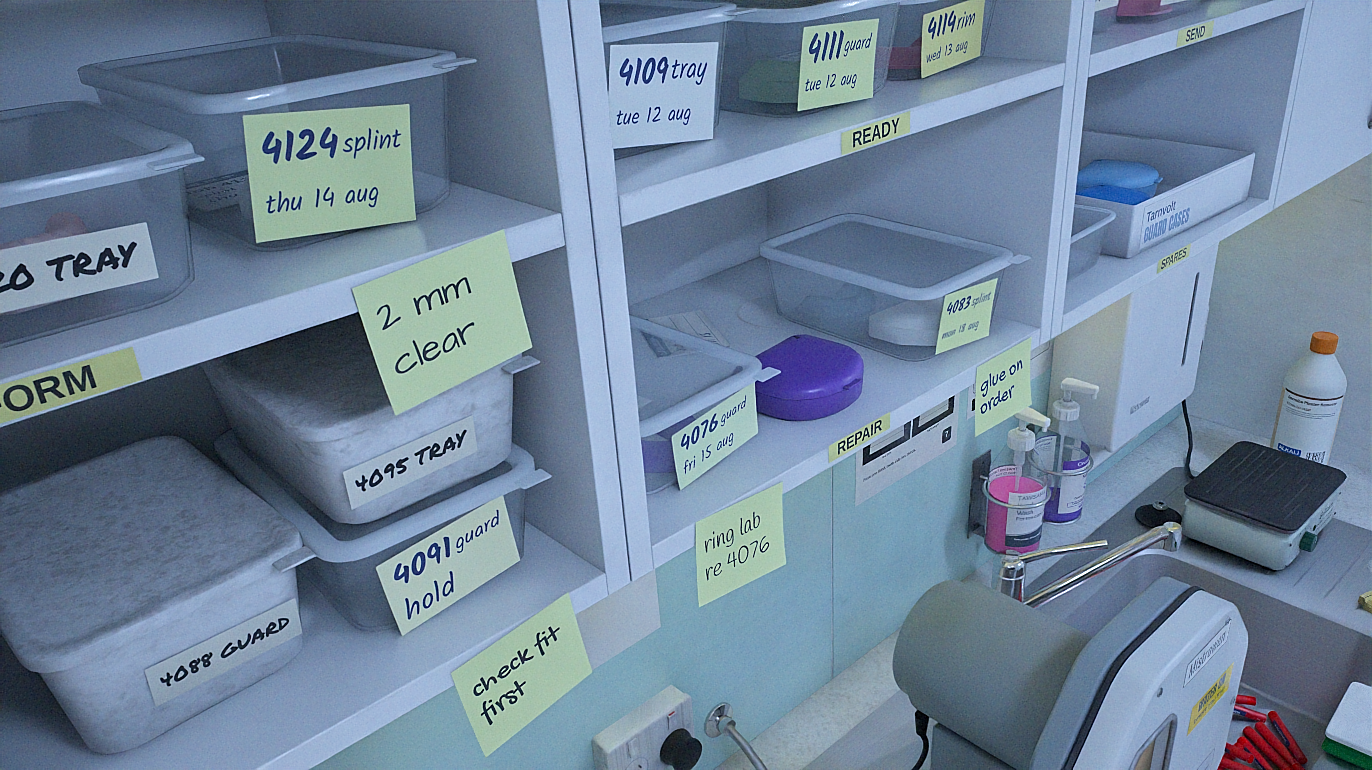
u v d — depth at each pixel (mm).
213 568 480
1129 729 831
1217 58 1068
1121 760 831
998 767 1030
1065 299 875
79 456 653
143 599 462
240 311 394
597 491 549
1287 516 1466
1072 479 1467
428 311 447
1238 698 1477
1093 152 1190
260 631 493
